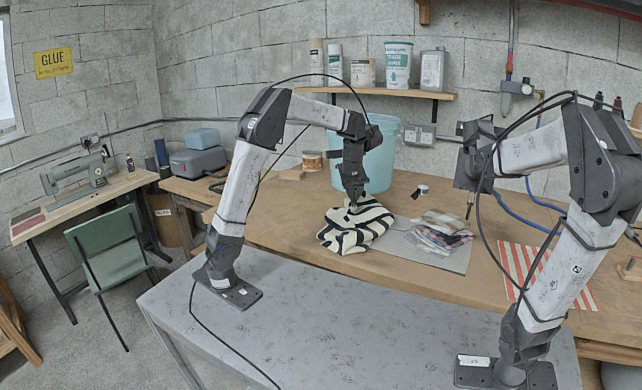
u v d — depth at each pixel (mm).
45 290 1518
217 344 484
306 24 1320
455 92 1125
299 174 1256
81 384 1024
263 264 718
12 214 1255
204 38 1685
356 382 418
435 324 523
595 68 764
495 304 559
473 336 483
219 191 1468
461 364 420
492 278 640
